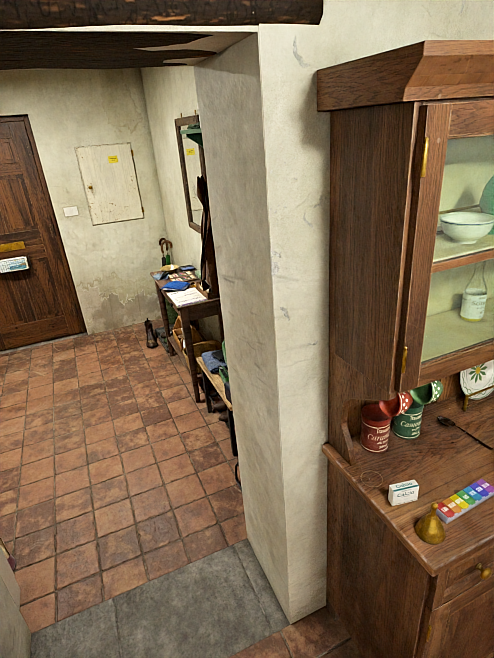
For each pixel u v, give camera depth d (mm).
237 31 824
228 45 956
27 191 3787
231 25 815
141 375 3591
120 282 4344
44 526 2248
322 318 1180
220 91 1081
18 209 3806
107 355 3967
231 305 1423
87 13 710
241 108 992
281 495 1421
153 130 3803
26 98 3462
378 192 872
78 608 1842
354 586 1455
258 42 847
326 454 1349
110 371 3691
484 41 687
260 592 1848
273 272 1061
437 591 1049
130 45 850
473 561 1079
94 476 2555
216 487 2408
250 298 1243
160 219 4268
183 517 2237
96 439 2869
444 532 1032
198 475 2506
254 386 1409
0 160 3621
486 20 1038
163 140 3553
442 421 1421
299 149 966
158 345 4083
